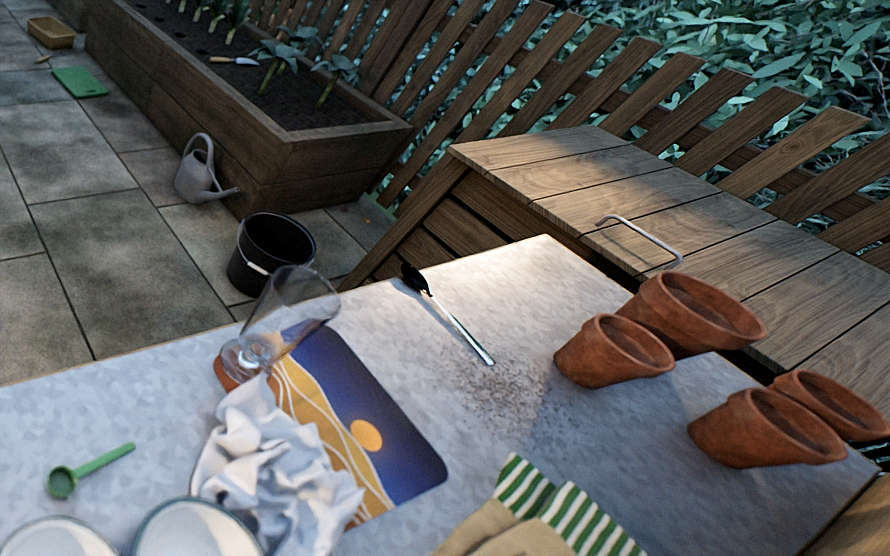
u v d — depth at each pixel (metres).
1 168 2.217
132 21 2.618
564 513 0.421
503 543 0.403
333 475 0.446
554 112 2.946
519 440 0.499
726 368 0.592
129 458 0.466
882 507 0.432
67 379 0.526
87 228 1.960
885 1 2.093
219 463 0.459
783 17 2.198
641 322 0.574
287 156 1.787
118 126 2.573
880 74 2.236
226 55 2.416
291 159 1.810
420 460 0.475
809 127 1.002
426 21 1.811
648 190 1.054
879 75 2.456
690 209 1.007
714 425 0.489
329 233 2.054
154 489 0.445
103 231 1.953
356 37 2.122
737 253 0.893
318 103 2.048
